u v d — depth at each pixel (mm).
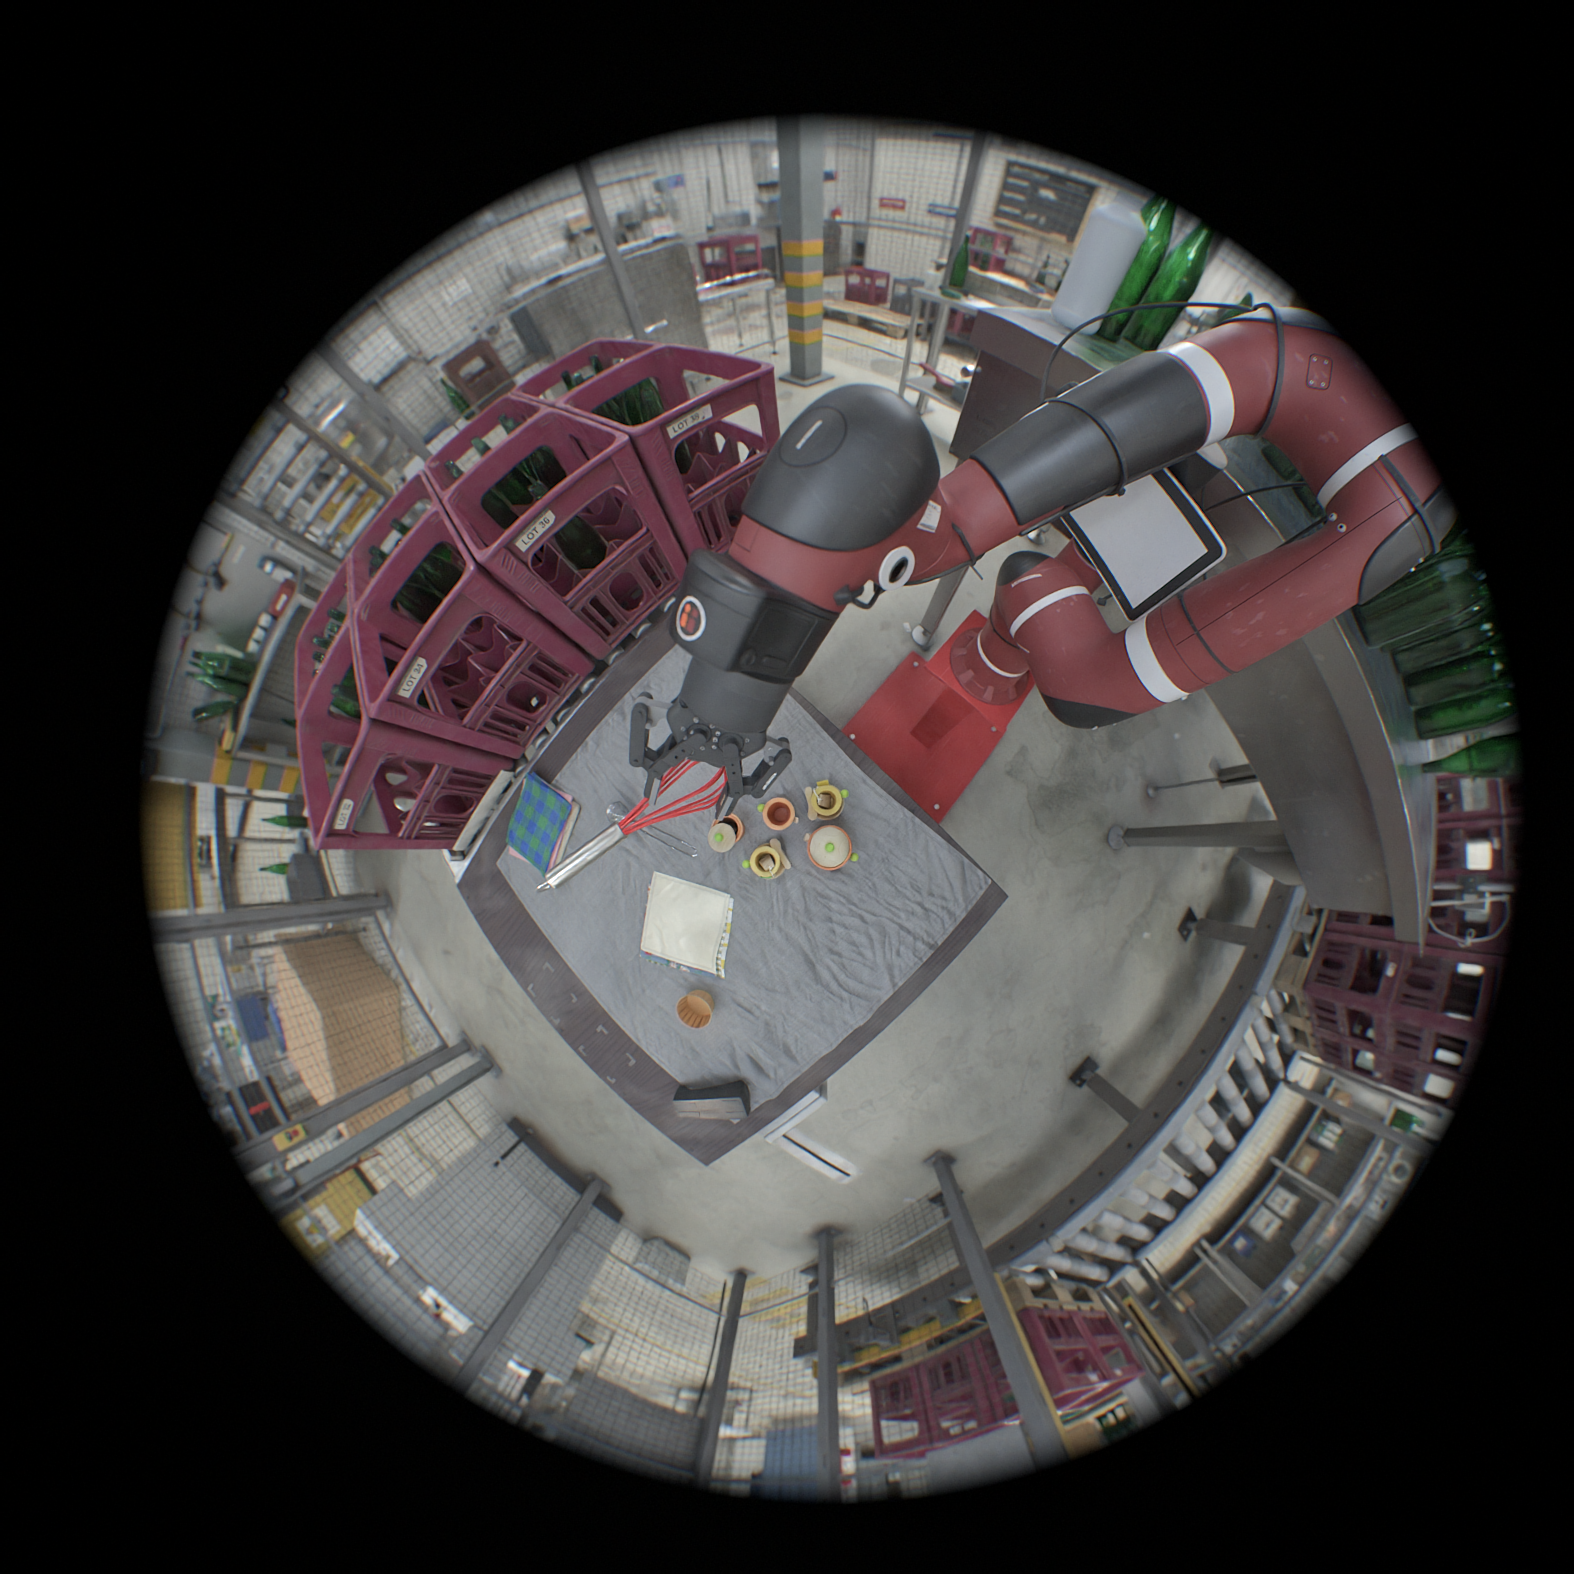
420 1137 993
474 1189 620
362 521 497
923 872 623
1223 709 423
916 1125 1164
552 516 334
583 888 605
